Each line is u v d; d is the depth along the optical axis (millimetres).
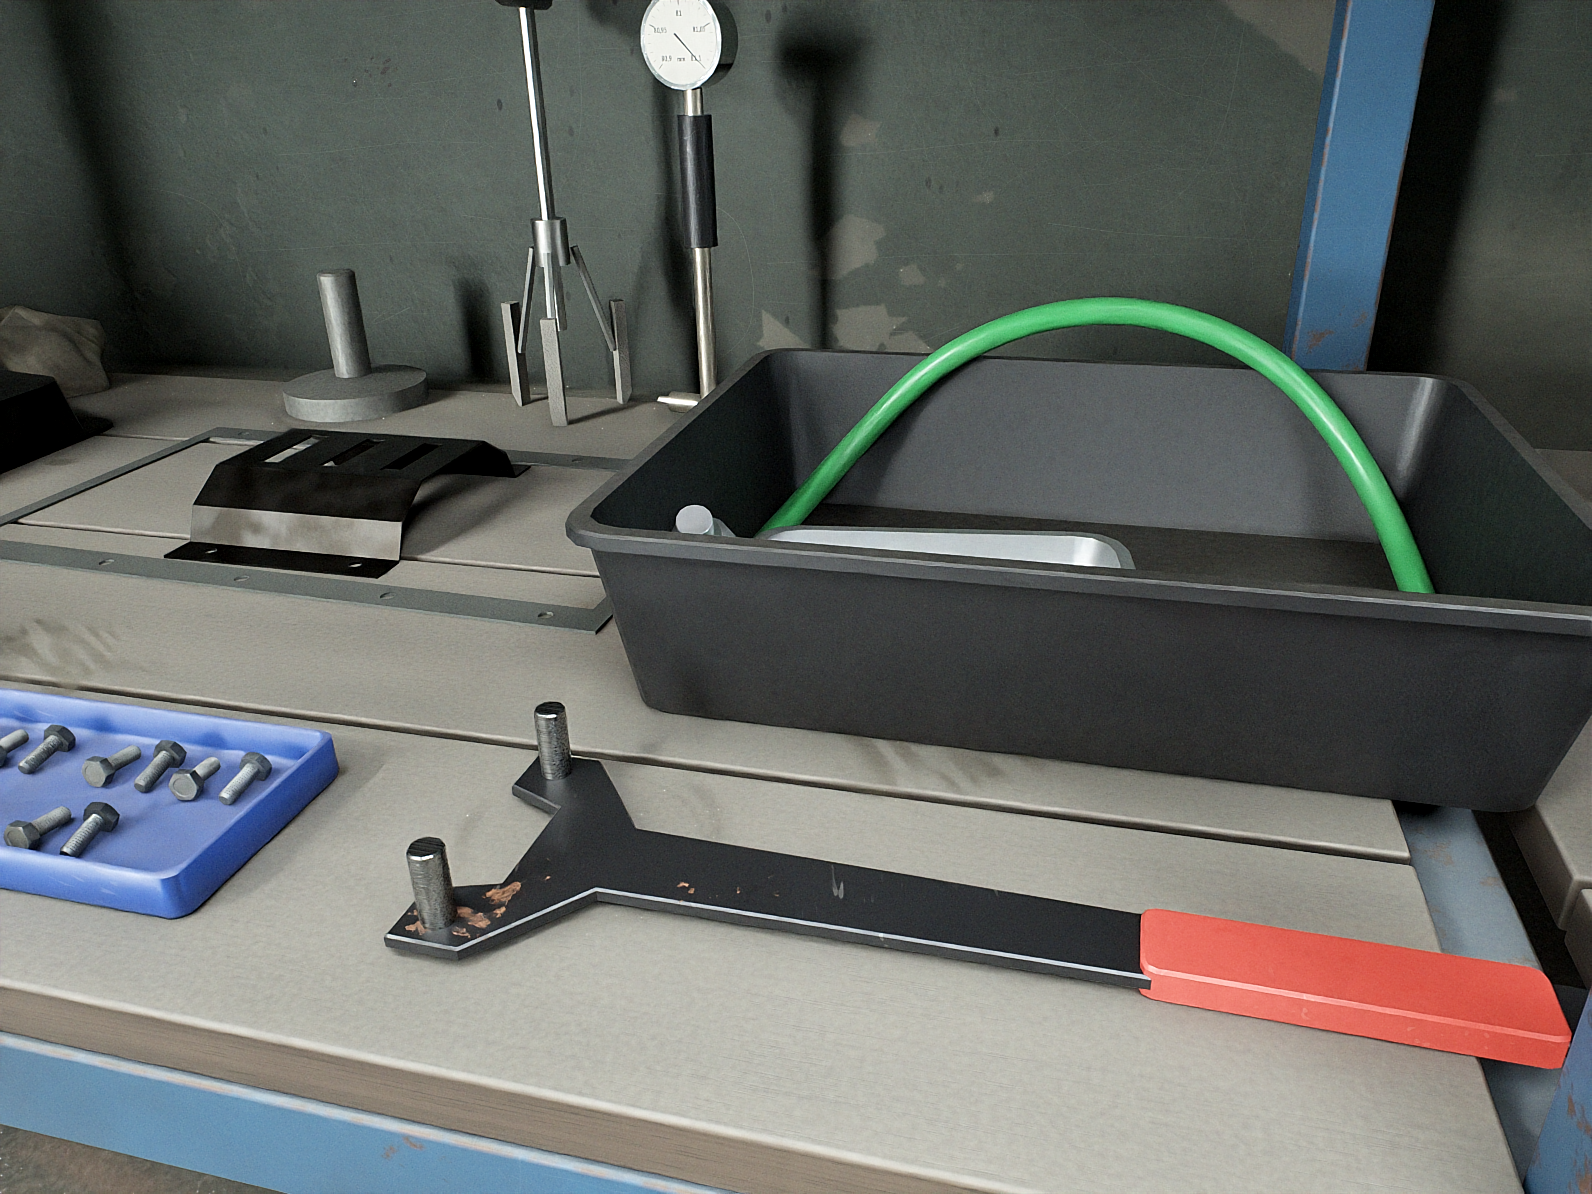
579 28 832
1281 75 736
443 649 519
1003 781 418
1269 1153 278
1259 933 330
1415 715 378
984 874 372
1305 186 759
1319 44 723
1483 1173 272
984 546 539
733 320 893
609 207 881
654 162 858
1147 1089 295
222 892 372
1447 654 363
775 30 800
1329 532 603
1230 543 600
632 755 440
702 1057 308
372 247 944
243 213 961
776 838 391
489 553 616
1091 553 531
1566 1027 296
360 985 334
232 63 909
